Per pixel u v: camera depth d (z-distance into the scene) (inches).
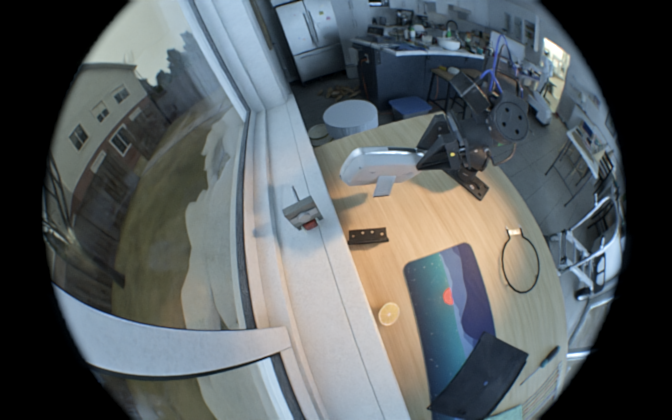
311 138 62.32
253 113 26.66
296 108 27.36
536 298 9.82
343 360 10.05
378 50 55.44
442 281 14.81
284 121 25.90
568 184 37.70
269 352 7.73
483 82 11.93
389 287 15.89
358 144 25.87
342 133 52.70
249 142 21.37
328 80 118.38
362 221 19.84
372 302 15.54
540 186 44.63
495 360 8.57
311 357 10.50
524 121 5.05
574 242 21.09
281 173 19.99
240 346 6.07
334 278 13.48
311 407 7.23
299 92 116.18
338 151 25.93
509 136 5.97
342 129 51.23
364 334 10.81
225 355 4.92
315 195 17.45
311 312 12.31
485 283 13.34
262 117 26.87
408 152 12.37
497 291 12.45
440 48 42.32
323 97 103.29
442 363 10.73
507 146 58.32
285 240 15.75
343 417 7.30
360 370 9.43
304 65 102.37
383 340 13.49
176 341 3.24
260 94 26.56
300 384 8.20
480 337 10.72
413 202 19.62
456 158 10.30
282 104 29.61
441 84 74.44
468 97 6.95
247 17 14.07
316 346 10.91
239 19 13.83
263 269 13.81
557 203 37.94
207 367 3.71
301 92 115.46
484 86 11.97
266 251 14.57
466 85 6.71
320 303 12.55
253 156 21.54
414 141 24.16
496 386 6.50
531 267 11.84
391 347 12.97
